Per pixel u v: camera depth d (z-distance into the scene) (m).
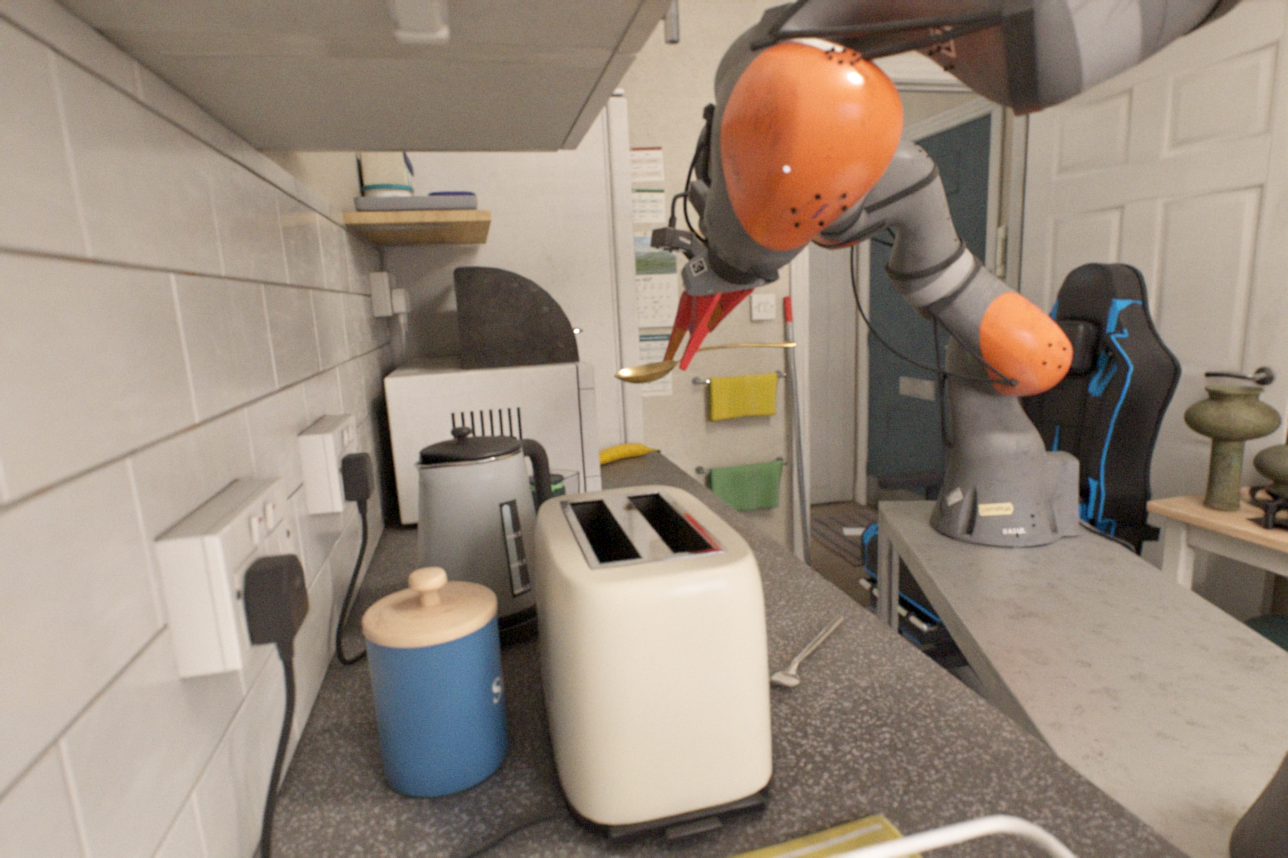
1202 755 0.719
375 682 0.541
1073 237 2.420
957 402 1.392
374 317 1.364
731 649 0.486
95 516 0.337
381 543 1.152
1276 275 1.841
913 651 0.728
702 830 0.482
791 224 0.550
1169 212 2.096
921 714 0.621
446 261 1.608
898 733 0.596
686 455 2.455
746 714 0.497
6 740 0.263
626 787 0.481
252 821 0.498
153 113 0.445
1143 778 0.690
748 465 2.461
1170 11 0.417
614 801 0.483
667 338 2.365
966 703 0.633
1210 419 1.528
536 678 0.712
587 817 0.494
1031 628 0.999
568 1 0.379
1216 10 0.438
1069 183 2.413
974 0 0.441
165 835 0.378
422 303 1.611
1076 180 2.385
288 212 0.767
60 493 0.311
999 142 2.871
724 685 0.487
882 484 2.364
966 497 1.356
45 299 0.314
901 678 0.679
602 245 1.689
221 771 0.454
